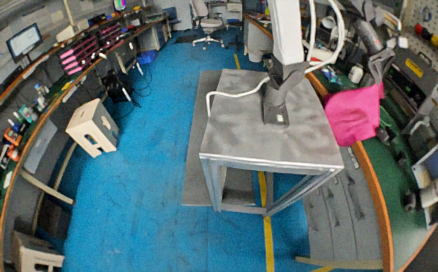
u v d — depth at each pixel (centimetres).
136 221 89.0
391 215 16.7
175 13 366.8
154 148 129.0
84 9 121.0
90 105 107.1
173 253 76.3
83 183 106.1
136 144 132.8
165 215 92.7
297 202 92.7
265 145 33.2
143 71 232.8
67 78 103.6
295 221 84.4
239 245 78.8
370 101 32.6
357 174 33.3
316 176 35.1
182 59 249.3
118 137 139.6
